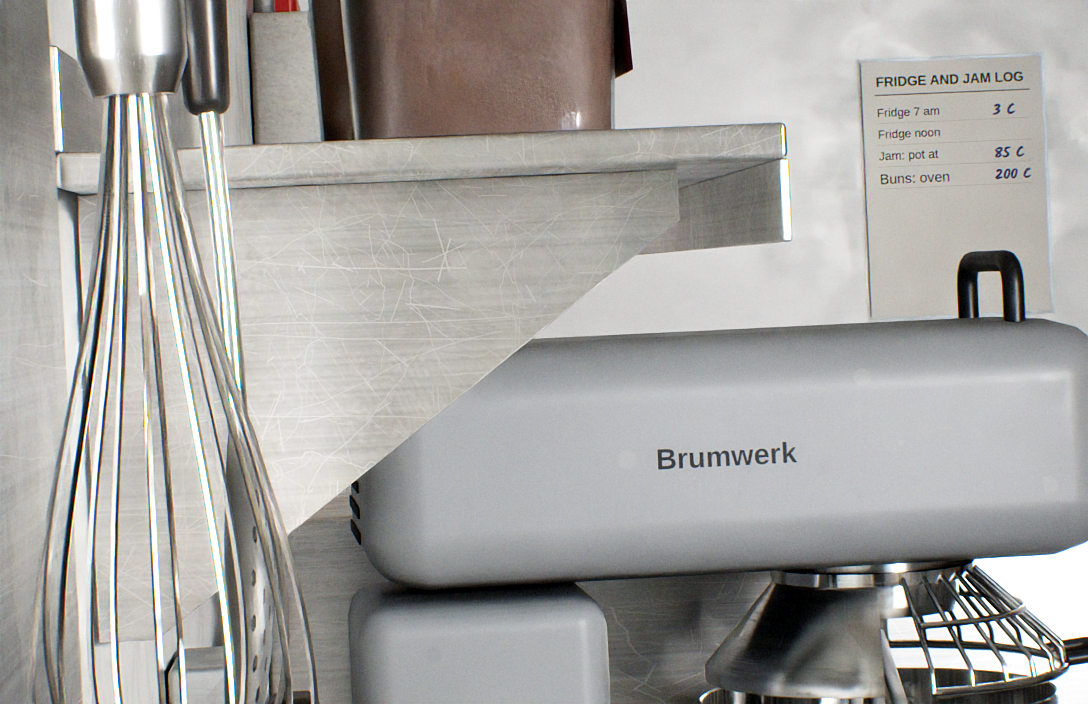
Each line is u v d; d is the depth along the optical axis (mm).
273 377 1033
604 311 3384
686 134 971
